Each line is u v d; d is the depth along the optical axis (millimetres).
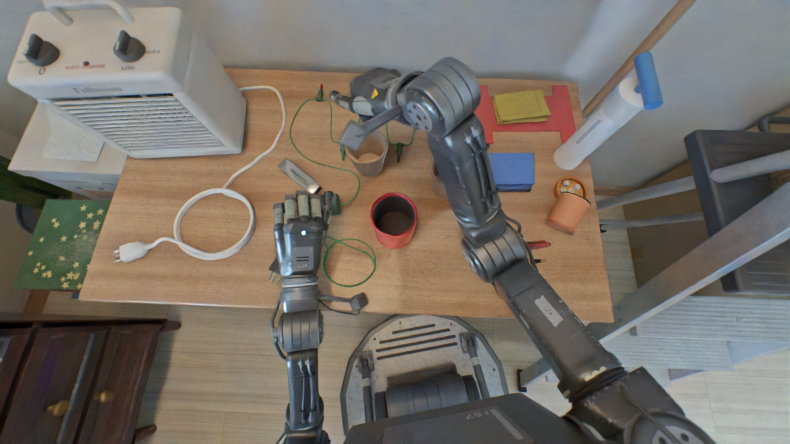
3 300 1149
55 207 867
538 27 649
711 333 637
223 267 609
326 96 729
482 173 400
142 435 1073
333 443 1137
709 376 1214
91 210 866
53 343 783
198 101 522
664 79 771
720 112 879
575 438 319
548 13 619
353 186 662
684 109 873
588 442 306
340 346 1235
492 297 596
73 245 836
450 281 605
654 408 354
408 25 656
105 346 922
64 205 869
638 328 639
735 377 1214
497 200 442
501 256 500
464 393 865
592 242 630
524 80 748
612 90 748
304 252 521
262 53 744
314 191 638
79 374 849
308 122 708
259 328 1252
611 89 741
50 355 777
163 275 603
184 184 660
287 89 734
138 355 1035
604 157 1141
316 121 709
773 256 462
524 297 457
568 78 780
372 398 960
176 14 485
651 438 327
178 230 625
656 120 925
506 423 384
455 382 889
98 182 868
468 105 332
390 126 707
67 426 819
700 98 829
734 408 1182
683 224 1107
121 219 636
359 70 783
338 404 1174
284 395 1182
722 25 628
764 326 642
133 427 1024
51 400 779
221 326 1253
